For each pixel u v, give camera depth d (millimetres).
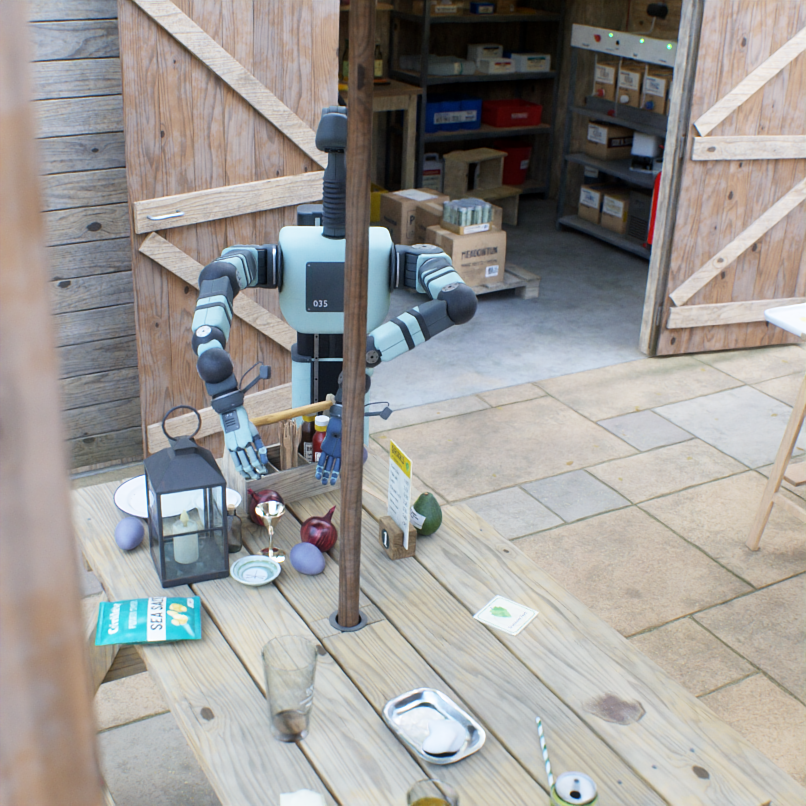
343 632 1994
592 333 5452
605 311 5748
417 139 7177
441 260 2549
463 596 2104
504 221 7238
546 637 1993
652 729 1774
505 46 7729
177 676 1867
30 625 562
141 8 3250
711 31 4549
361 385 1811
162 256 3589
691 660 3121
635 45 6133
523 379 4909
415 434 4386
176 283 3684
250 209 3755
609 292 6029
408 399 4683
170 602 1993
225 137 3613
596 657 1942
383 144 7565
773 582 3495
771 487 3541
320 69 3770
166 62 3378
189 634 1931
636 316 5694
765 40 4637
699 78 4624
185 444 2045
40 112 3439
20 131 466
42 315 503
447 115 7260
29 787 602
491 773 1677
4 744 583
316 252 2580
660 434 4445
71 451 3949
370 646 1957
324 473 2368
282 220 3887
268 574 2140
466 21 6976
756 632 3248
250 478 2133
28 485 532
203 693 1829
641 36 6077
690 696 2306
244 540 2266
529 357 5144
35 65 3377
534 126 7614
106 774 2657
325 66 3779
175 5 3330
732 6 4528
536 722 1785
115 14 3433
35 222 484
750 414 4642
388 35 7263
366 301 1756
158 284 3638
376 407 4602
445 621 2030
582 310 5751
